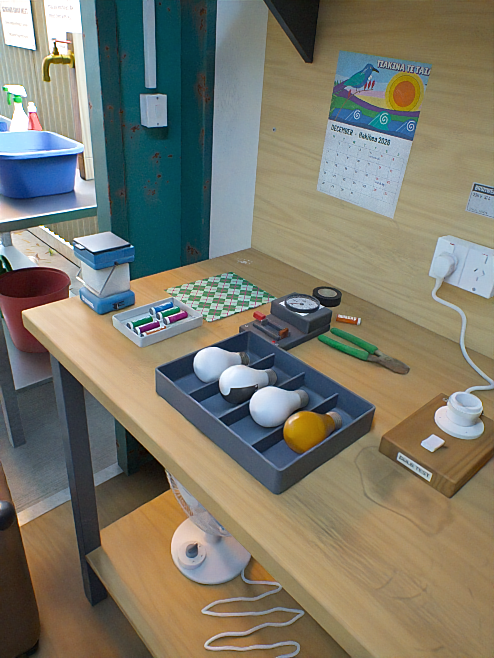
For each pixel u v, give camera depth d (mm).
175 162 1433
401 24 891
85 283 999
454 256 899
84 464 1174
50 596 1439
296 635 1171
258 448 687
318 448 660
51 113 2972
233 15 1186
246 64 1201
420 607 528
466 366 924
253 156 1273
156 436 718
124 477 1824
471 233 908
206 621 1185
